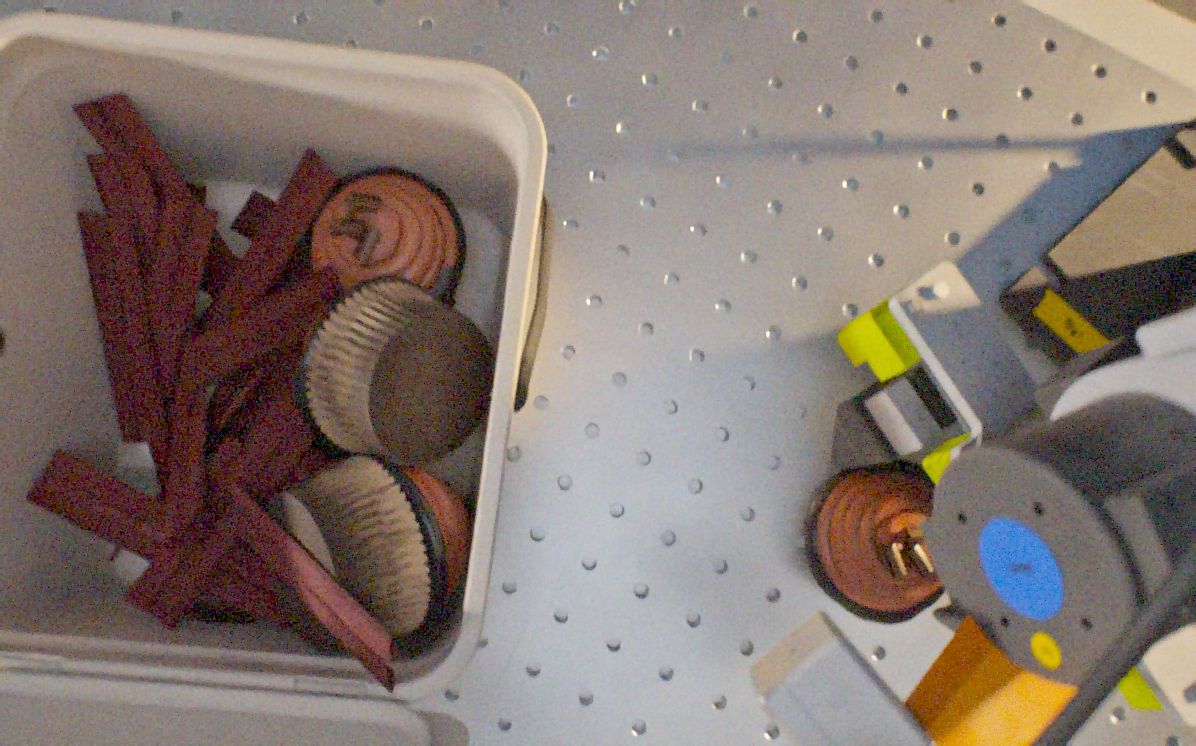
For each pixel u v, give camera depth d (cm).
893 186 47.6
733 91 48.0
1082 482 21.8
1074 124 48.9
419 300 36.0
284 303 40.0
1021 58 48.3
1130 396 24.7
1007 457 23.0
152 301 41.1
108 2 48.1
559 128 47.7
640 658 45.3
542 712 45.0
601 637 45.3
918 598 41.1
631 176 47.5
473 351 36.8
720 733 45.0
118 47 32.9
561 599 45.5
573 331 46.8
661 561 45.7
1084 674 22.9
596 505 45.9
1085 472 22.0
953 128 47.9
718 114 47.9
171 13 48.3
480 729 44.9
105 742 28.2
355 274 38.9
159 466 44.1
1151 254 46.5
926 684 26.4
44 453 38.0
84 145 39.1
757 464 46.2
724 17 48.4
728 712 45.1
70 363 39.5
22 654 30.5
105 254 39.9
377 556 33.0
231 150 41.6
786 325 46.9
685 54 48.2
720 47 48.2
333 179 39.8
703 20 48.4
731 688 45.2
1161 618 16.9
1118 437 23.1
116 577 43.3
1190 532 20.8
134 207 39.2
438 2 48.3
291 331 40.7
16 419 36.0
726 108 47.9
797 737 24.3
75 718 29.0
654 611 45.5
